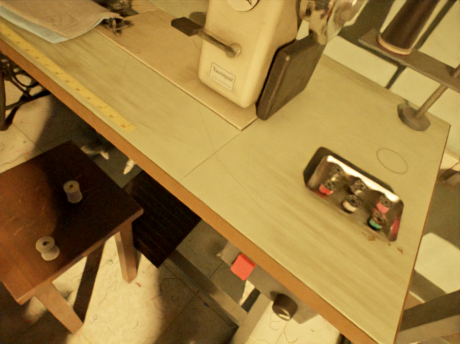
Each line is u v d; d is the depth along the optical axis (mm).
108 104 418
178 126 420
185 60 537
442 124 596
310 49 427
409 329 719
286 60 385
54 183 645
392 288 327
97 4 585
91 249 581
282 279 328
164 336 894
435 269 935
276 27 374
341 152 464
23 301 504
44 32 489
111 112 409
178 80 492
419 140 538
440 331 660
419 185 454
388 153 490
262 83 455
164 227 983
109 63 481
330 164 432
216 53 438
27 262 531
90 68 462
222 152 406
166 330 905
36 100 1407
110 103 420
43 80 444
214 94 488
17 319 842
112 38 532
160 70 499
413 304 1073
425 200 435
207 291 908
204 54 453
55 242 565
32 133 1276
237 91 453
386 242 368
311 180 397
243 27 387
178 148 393
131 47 526
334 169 412
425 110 548
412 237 382
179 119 430
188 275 928
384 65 712
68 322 764
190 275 929
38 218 587
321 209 379
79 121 1380
